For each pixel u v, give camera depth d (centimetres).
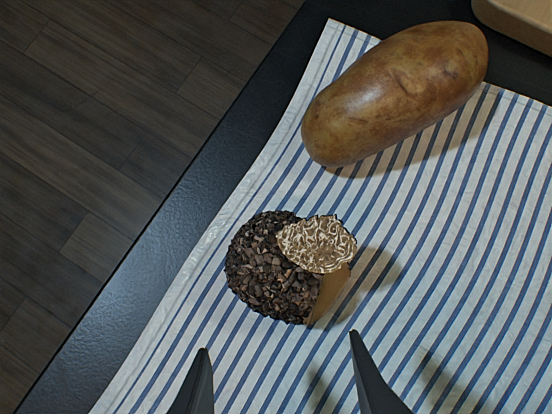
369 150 24.9
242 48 131.9
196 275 27.1
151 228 27.9
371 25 30.0
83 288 120.0
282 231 22.3
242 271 22.8
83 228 123.2
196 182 28.4
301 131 26.4
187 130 127.6
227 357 26.1
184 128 127.7
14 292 120.5
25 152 128.3
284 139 28.5
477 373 25.4
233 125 29.0
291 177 28.0
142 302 27.0
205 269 27.1
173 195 28.3
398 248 26.9
